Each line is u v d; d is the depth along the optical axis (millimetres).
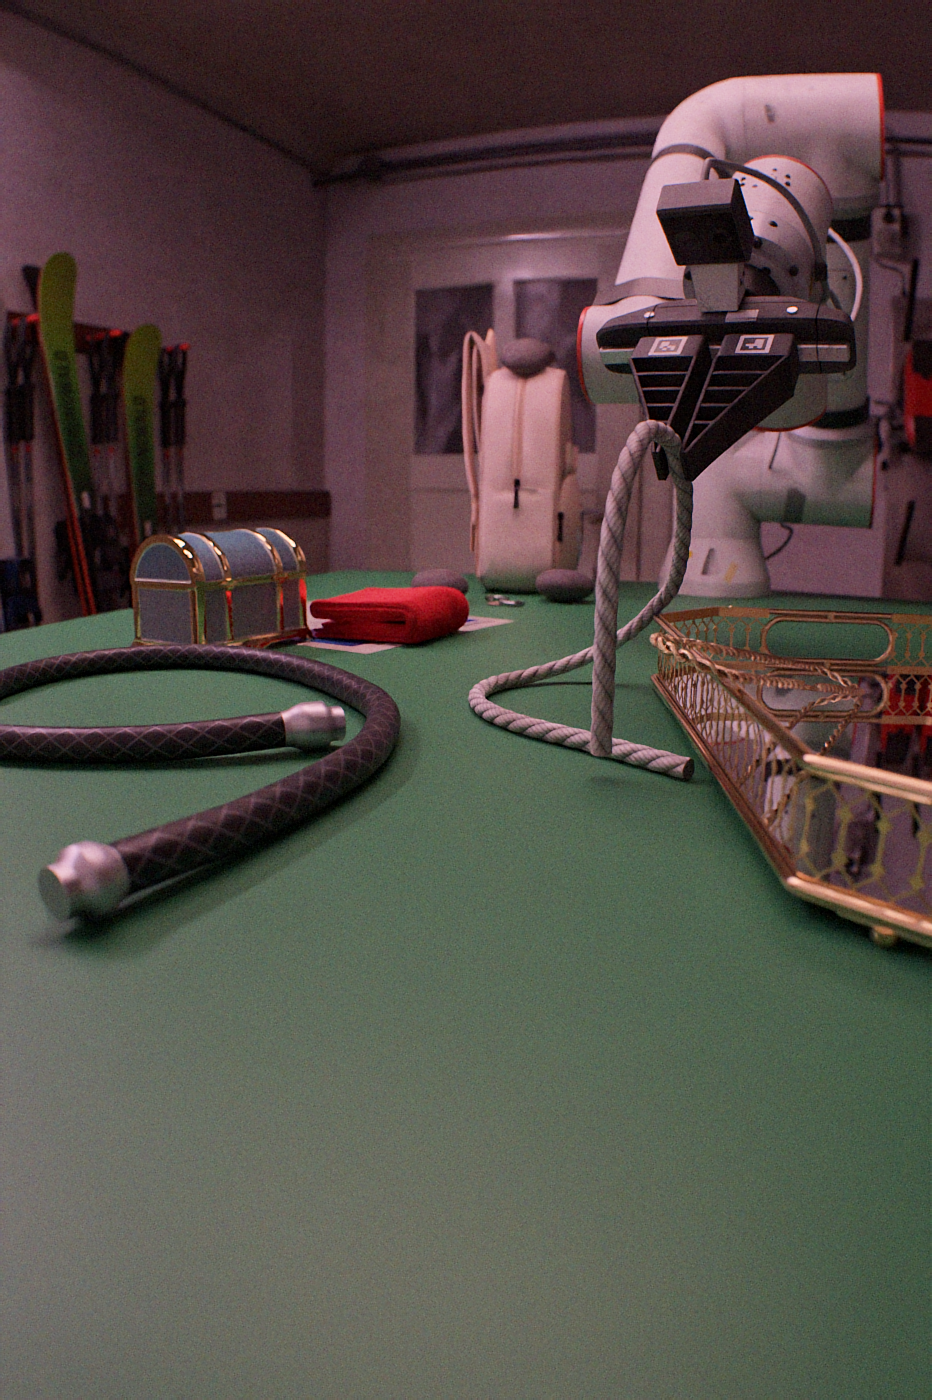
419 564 3054
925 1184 128
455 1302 110
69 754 355
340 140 2662
